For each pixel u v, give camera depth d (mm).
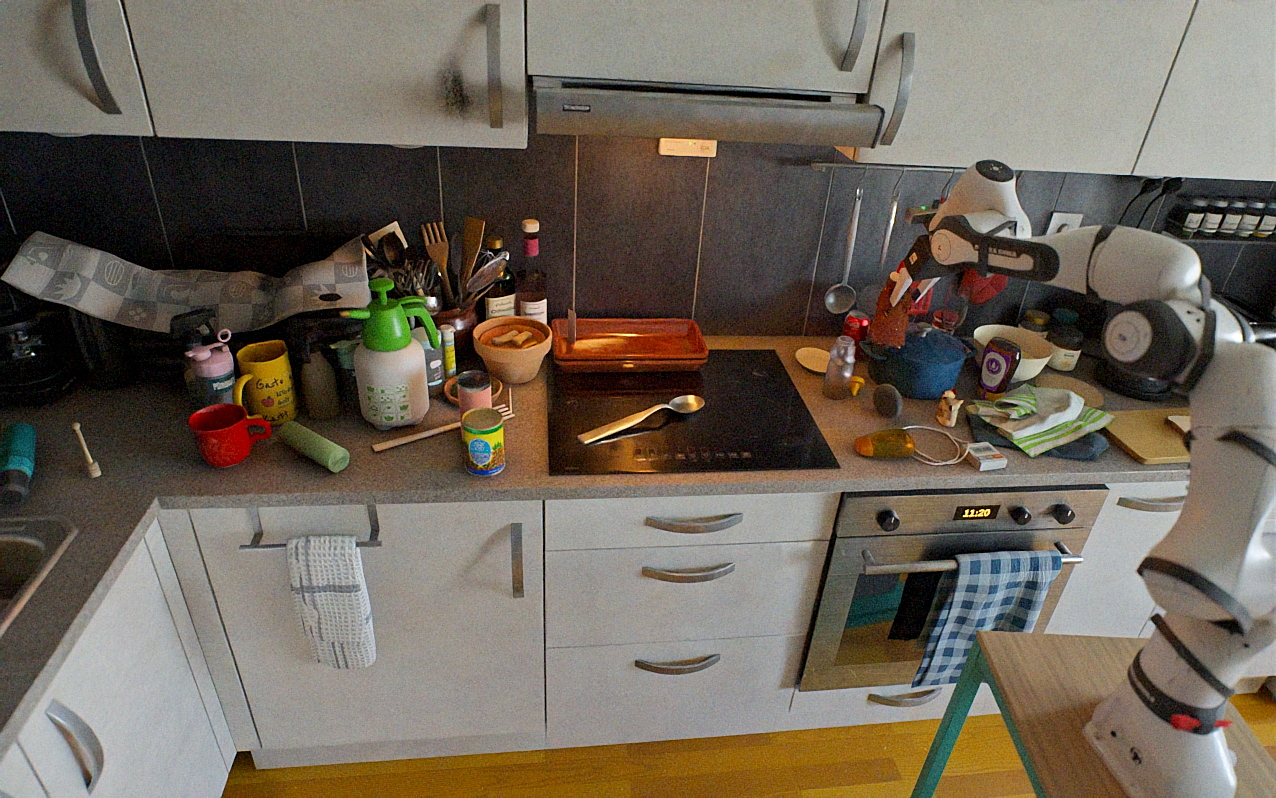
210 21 1229
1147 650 1114
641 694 1825
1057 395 1851
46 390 1532
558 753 1977
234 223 1718
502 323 1818
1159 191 1991
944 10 1374
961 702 1412
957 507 1619
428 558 1526
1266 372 971
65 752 1112
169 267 1748
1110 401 1896
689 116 1291
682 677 1813
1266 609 971
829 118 1323
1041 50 1433
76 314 1481
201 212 1696
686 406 1715
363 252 1661
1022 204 1958
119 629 1261
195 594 1494
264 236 1737
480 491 1430
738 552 1630
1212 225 1993
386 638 1622
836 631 1770
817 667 1828
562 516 1517
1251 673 2138
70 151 1597
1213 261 2125
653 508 1537
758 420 1690
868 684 1889
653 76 1366
